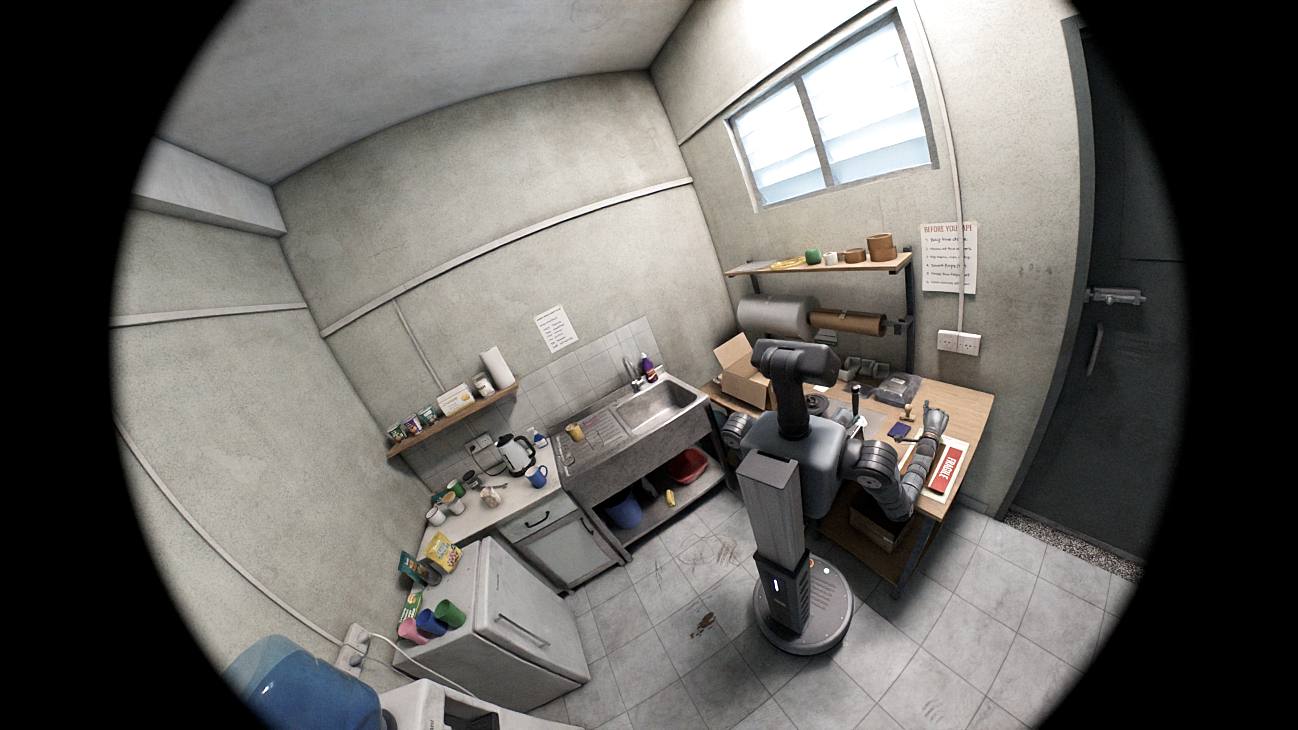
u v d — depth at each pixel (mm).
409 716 335
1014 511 820
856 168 1001
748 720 669
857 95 826
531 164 1445
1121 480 387
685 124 1630
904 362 1140
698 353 2173
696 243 2001
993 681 393
